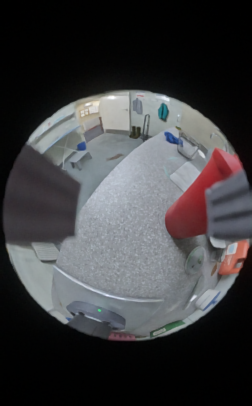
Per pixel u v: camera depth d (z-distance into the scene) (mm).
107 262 169
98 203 203
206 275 137
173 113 431
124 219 192
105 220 192
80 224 190
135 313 109
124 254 174
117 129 1600
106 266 166
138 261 169
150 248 176
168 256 169
